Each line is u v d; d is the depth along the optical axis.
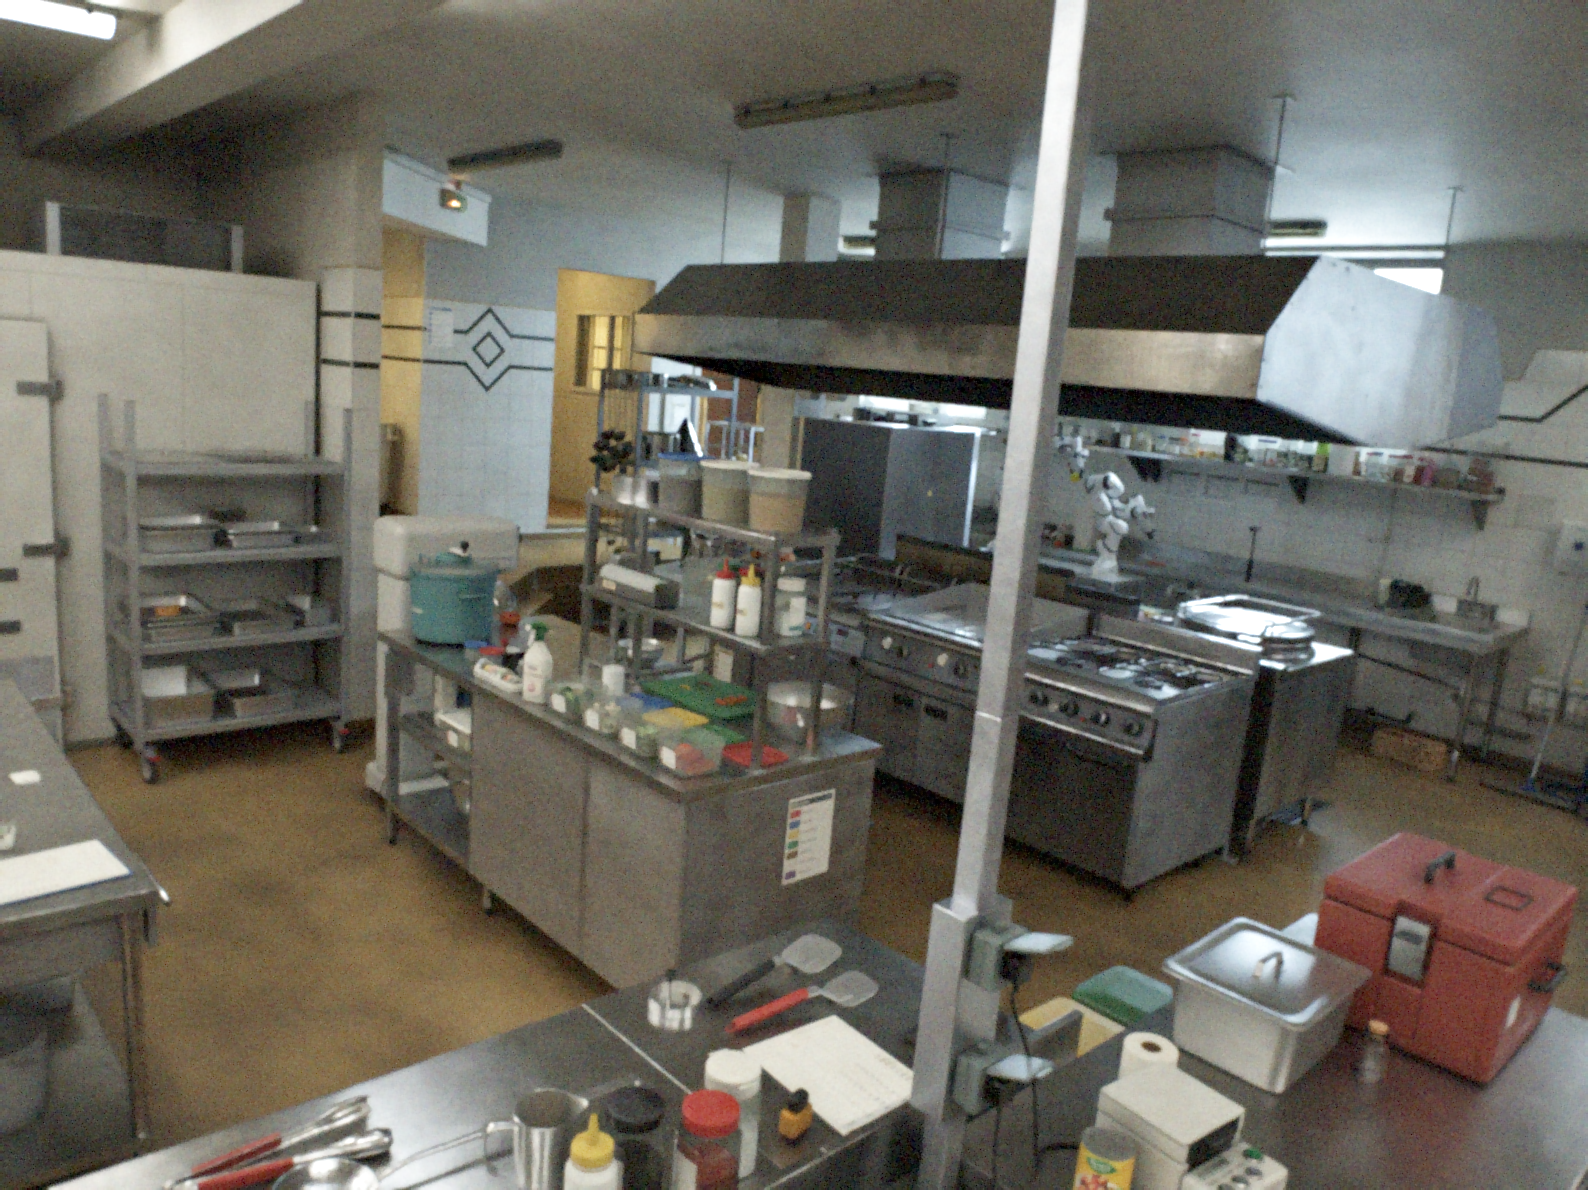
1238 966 2.040
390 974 3.716
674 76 4.608
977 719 1.556
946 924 1.578
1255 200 5.324
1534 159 4.639
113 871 2.448
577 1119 1.586
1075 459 8.397
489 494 9.097
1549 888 2.162
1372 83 3.835
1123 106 4.475
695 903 3.202
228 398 5.555
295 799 5.055
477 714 4.001
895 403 10.634
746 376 7.163
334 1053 3.271
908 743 5.466
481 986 3.695
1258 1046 1.912
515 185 8.001
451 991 3.650
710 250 10.074
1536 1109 1.912
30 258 4.884
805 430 7.627
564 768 3.589
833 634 5.807
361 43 4.431
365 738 5.912
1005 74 4.173
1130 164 5.356
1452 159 4.797
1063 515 9.306
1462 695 6.840
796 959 2.270
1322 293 4.074
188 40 3.964
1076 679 4.725
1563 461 6.665
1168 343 4.116
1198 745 4.782
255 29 3.492
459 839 4.322
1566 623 6.713
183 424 5.441
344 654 5.592
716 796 3.175
